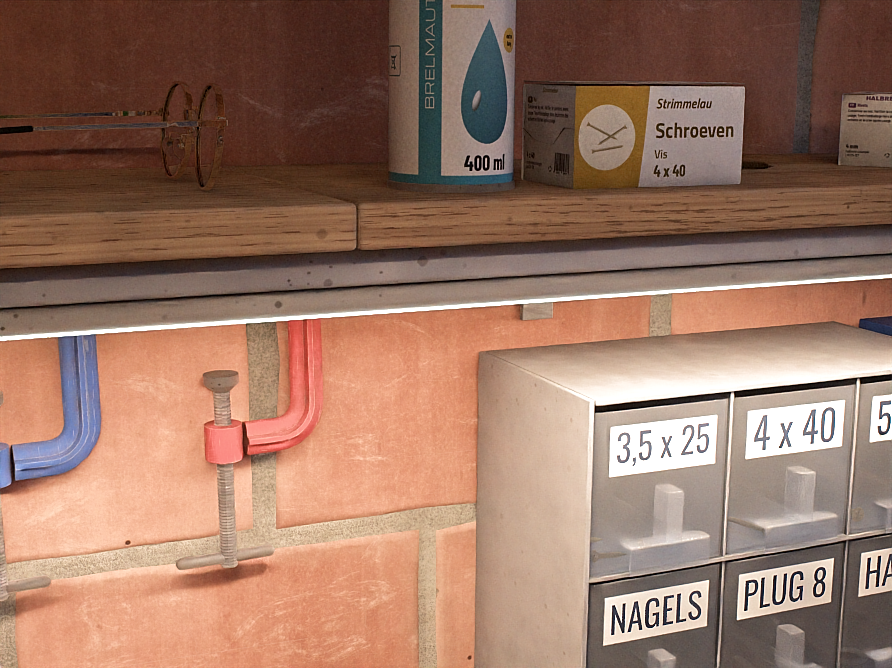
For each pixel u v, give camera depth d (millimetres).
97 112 737
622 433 807
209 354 853
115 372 830
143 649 869
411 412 918
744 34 973
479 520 945
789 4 984
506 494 903
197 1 811
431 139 665
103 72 796
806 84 1005
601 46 927
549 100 712
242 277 620
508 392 889
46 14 777
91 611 851
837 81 1014
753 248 734
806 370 877
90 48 790
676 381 843
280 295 634
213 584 881
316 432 892
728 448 844
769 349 941
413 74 664
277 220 601
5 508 818
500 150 676
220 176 752
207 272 613
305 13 839
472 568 958
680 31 950
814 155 978
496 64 665
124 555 855
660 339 972
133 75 803
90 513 840
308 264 632
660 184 712
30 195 638
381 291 654
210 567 878
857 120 869
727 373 866
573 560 824
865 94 865
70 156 796
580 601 820
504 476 903
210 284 614
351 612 925
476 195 656
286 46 838
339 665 929
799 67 1000
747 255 733
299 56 842
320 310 643
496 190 677
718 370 875
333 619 921
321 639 920
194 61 816
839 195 727
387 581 932
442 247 658
